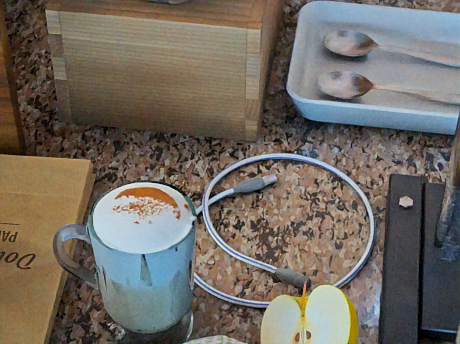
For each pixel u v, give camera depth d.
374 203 0.990
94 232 0.784
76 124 1.054
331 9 1.156
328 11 1.157
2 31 0.921
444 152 1.043
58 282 0.890
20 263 0.903
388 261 0.910
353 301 0.907
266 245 0.949
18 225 0.934
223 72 0.991
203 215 0.963
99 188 0.992
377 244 0.954
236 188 0.986
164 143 1.038
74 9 0.967
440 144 1.051
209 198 0.987
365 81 1.087
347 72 1.093
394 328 0.860
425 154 1.040
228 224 0.965
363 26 1.160
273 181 0.997
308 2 1.213
